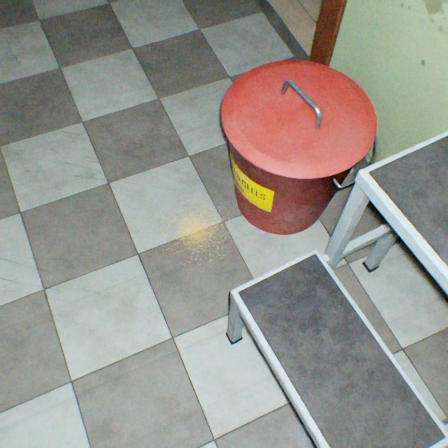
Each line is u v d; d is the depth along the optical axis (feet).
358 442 2.339
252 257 3.613
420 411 2.417
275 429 3.045
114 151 4.050
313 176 2.859
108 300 3.418
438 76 2.897
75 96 4.328
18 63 4.495
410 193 2.218
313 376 2.479
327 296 2.690
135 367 3.201
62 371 3.177
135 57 4.584
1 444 2.967
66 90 4.357
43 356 3.220
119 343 3.274
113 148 4.064
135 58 4.578
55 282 3.472
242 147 2.938
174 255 3.602
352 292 3.501
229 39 4.740
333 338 2.577
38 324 3.322
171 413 3.071
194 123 4.220
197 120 4.237
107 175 3.931
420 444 2.345
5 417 3.039
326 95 3.128
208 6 4.962
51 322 3.331
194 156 4.048
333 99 3.114
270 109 3.056
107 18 4.828
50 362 3.202
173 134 4.154
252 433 3.030
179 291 3.466
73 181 3.892
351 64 3.625
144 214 3.764
